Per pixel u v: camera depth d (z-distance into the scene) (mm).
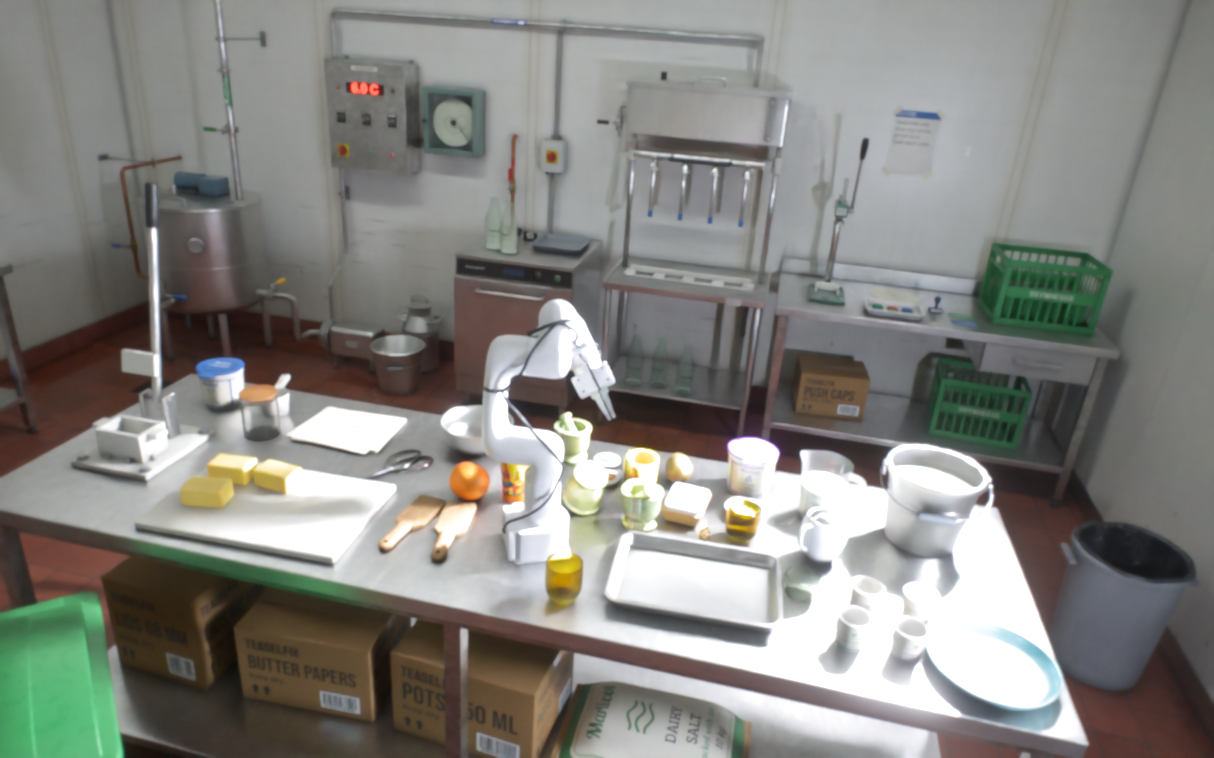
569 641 1633
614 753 2075
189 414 2368
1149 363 3416
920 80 3914
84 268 4869
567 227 4605
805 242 4326
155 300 2108
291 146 4818
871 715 1580
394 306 5058
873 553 1932
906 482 1867
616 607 1699
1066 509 3881
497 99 4427
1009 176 3978
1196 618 2797
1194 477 2942
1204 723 2656
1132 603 2636
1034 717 1489
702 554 1878
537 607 1685
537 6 4199
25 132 4366
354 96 4434
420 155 4650
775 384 4005
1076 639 2796
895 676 1564
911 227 4173
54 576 3014
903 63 3904
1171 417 3168
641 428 4389
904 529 1925
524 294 4112
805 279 4275
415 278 4951
